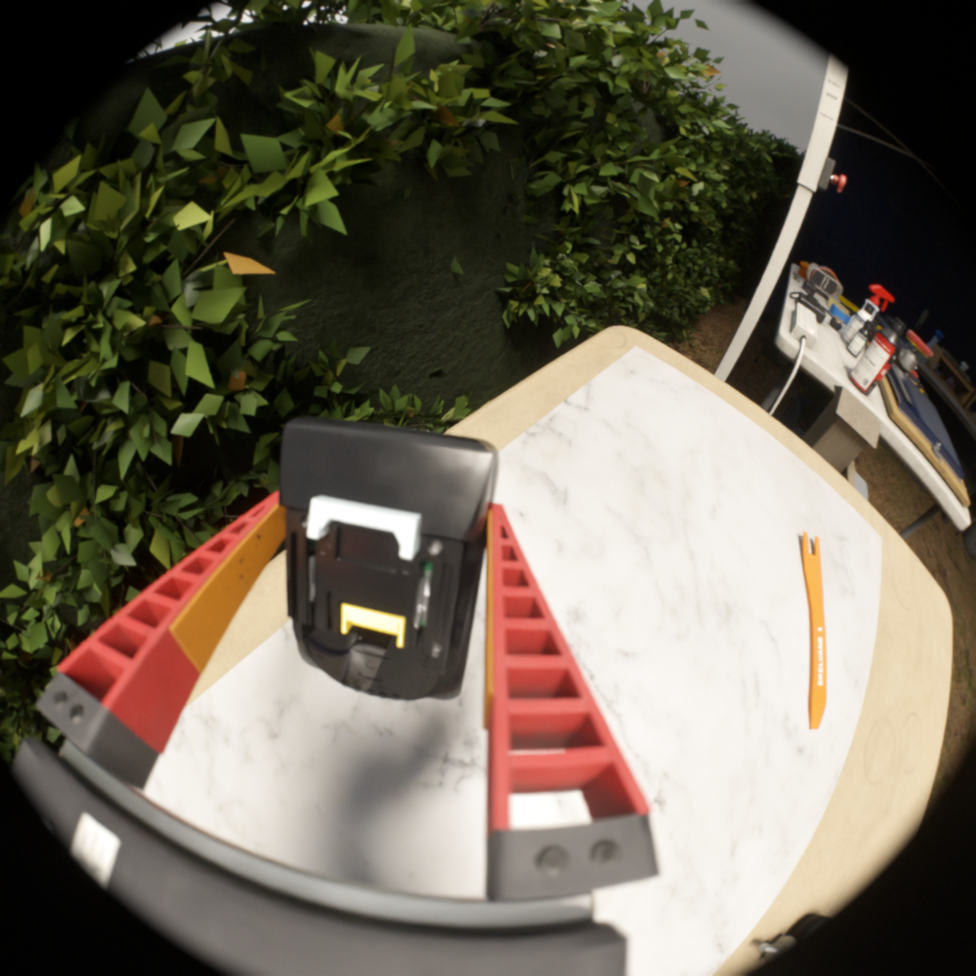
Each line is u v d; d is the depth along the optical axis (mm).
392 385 582
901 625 204
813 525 281
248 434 418
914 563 250
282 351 351
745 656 209
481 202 448
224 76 98
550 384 369
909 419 432
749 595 238
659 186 581
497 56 258
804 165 244
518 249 580
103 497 200
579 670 66
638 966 69
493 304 638
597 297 861
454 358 659
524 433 324
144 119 79
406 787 160
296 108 150
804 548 257
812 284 893
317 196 187
